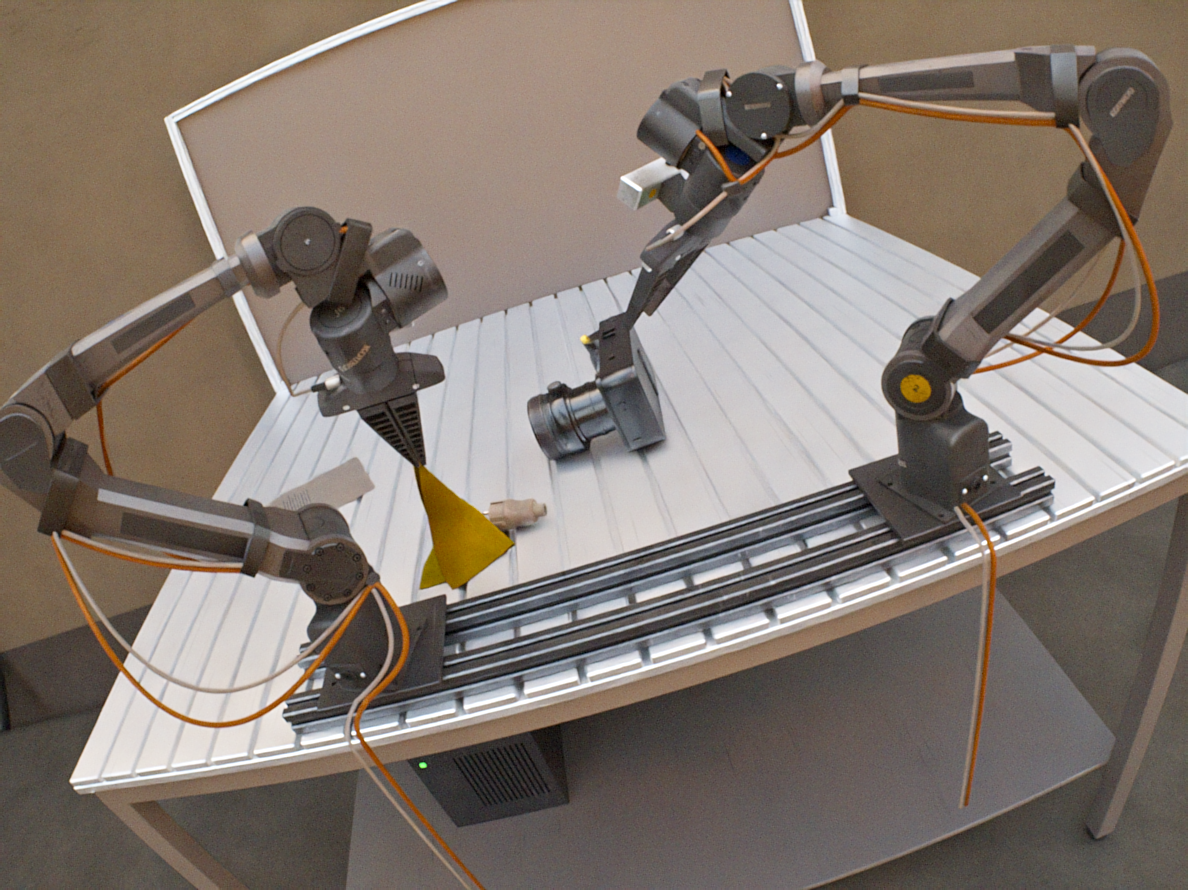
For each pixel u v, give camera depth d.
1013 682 1.169
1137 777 1.110
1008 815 1.160
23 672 2.101
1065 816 1.109
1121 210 0.398
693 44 1.420
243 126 1.378
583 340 1.060
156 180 1.502
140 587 2.012
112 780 0.660
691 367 1.145
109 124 1.410
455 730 0.669
